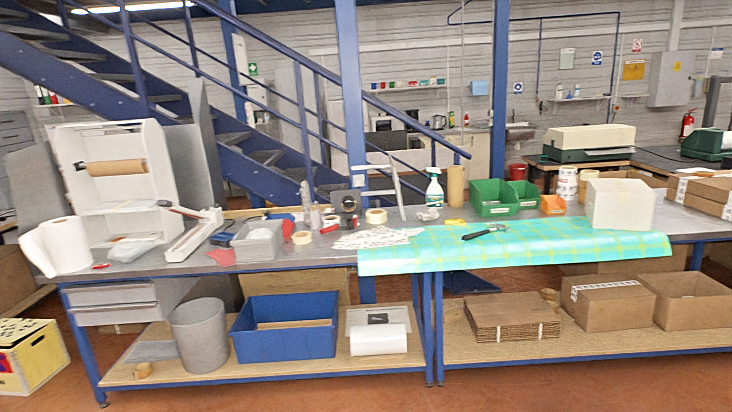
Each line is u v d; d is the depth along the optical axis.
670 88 6.010
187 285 2.413
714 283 2.416
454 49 6.007
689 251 3.492
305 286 3.002
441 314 2.114
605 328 2.346
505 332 2.308
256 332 2.229
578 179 3.469
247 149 3.767
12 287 3.160
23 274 3.271
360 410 2.133
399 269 1.928
